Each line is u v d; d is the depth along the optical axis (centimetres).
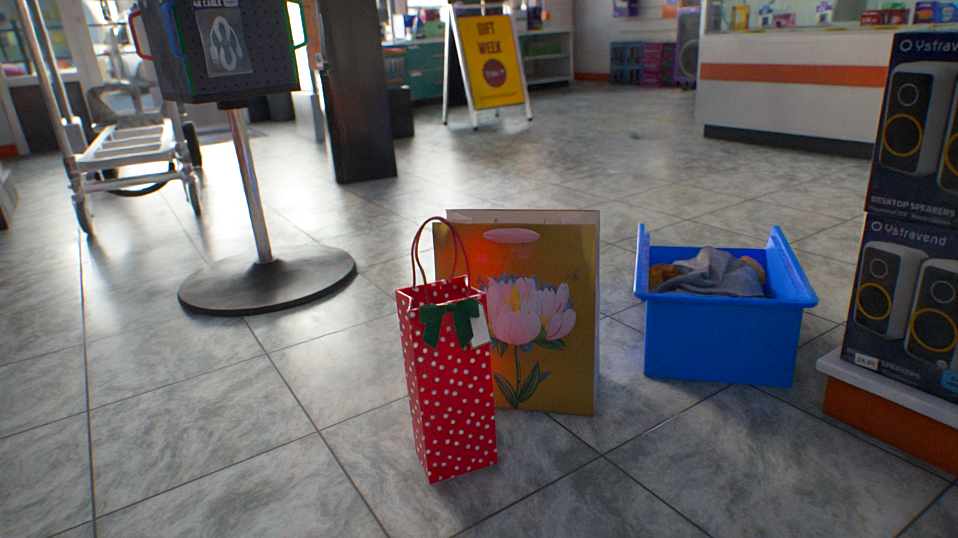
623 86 575.6
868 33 235.2
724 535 76.3
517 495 85.3
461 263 98.8
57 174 343.0
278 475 92.4
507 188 245.3
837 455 88.3
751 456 89.4
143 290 167.4
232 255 190.2
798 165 249.7
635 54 565.0
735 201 208.6
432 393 83.2
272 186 276.9
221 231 215.5
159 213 245.1
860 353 91.0
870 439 91.0
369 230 205.0
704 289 121.6
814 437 92.4
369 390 112.9
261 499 87.8
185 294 157.1
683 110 410.2
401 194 247.5
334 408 108.2
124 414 110.6
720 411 100.0
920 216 79.3
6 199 251.5
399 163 306.2
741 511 79.7
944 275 78.7
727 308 102.7
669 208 206.0
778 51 267.4
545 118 416.4
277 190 268.8
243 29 136.1
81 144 314.1
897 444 88.6
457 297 88.1
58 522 85.9
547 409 102.8
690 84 516.5
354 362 123.0
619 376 111.8
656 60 543.9
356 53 253.9
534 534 78.5
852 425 93.8
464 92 411.8
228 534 81.9
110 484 92.8
